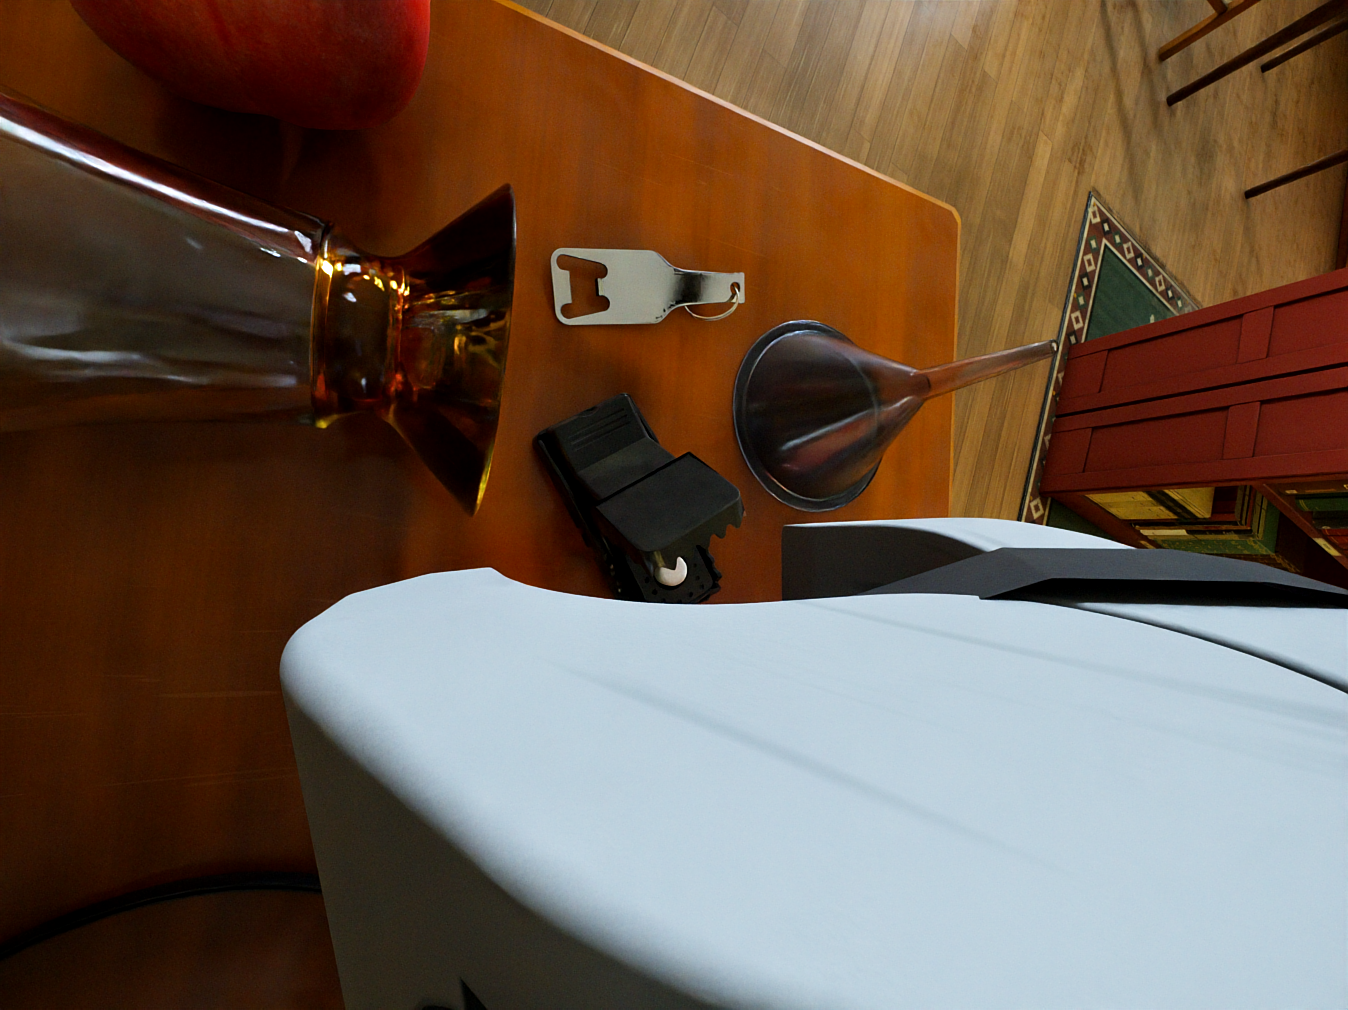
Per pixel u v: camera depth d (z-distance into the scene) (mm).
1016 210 1565
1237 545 1510
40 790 170
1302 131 2437
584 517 231
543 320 240
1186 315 1398
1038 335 1591
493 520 229
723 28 1164
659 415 263
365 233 212
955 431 1431
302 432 202
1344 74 2671
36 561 171
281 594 198
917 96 1407
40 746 170
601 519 209
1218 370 1294
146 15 146
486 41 234
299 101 167
